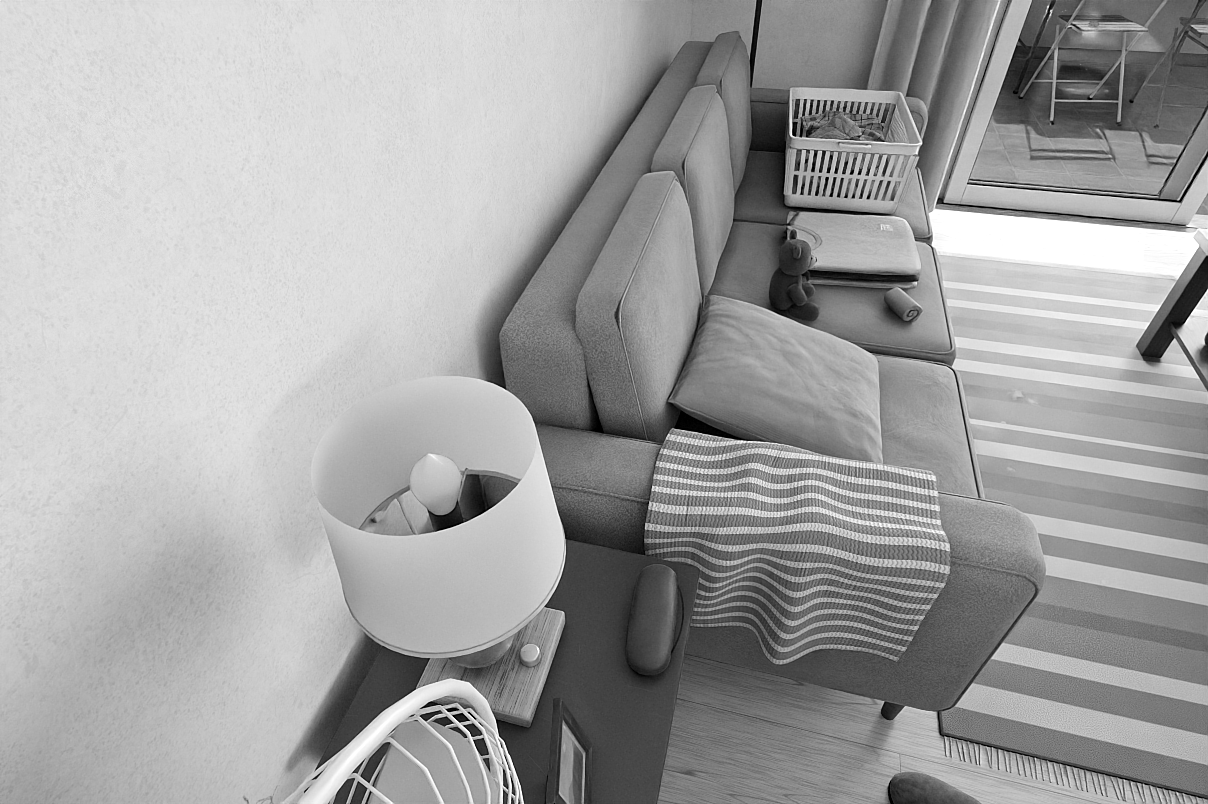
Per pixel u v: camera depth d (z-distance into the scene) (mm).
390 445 745
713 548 1018
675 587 928
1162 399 2060
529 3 1152
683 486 1041
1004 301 2472
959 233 2871
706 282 1664
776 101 2422
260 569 707
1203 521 1716
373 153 785
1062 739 1328
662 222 1276
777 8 2685
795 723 1367
